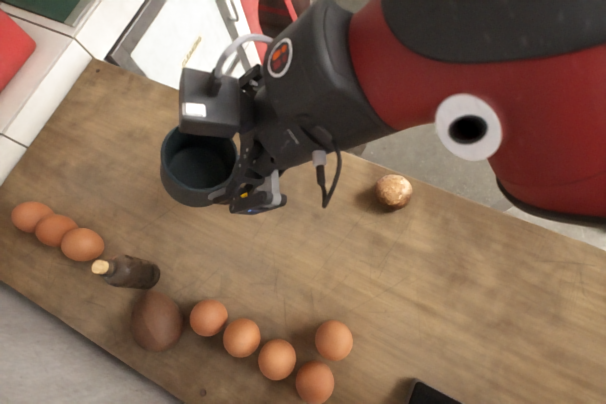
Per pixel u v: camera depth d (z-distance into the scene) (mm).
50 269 490
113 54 642
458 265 414
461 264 414
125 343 443
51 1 598
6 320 421
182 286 455
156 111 548
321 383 345
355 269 430
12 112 539
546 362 371
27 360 362
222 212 479
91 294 470
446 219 432
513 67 155
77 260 443
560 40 140
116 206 506
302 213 462
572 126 169
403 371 388
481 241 418
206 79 242
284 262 445
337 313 417
